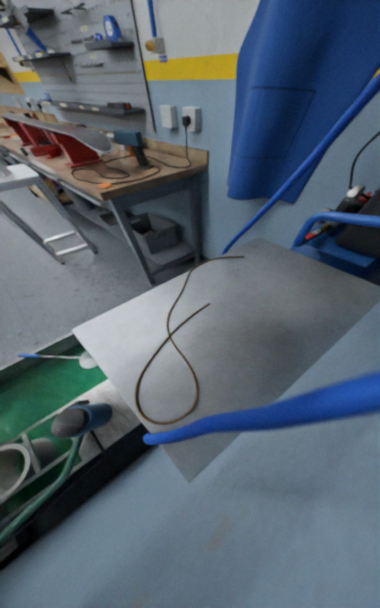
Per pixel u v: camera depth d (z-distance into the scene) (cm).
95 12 81.3
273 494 11.5
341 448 11.1
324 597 6.1
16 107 216.7
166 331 34.0
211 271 43.5
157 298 39.0
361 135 55.9
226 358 30.5
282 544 8.5
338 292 38.3
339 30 44.5
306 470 11.4
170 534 15.1
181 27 66.4
